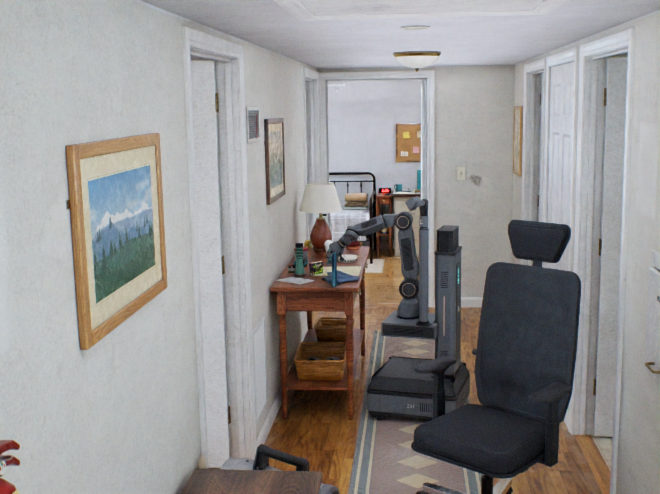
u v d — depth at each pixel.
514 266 3.725
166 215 2.811
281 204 5.315
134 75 2.483
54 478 1.916
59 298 1.949
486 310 3.802
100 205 2.171
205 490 2.879
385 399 4.853
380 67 7.330
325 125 7.448
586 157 4.379
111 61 2.291
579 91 4.375
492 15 2.985
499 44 4.703
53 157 1.917
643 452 3.227
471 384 5.511
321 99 7.409
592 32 3.964
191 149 3.075
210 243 4.077
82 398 2.084
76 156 1.995
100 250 2.170
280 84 5.279
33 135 1.814
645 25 3.188
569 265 4.668
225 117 4.013
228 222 4.097
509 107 7.288
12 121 1.717
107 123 2.261
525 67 6.444
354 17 3.018
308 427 4.821
